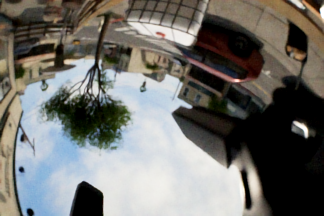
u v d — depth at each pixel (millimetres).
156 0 742
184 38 1265
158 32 1324
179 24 923
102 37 3052
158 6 816
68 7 490
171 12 840
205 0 617
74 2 454
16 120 1253
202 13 746
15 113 1209
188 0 675
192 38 1206
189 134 51
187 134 55
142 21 1013
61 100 3543
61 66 1111
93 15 981
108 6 725
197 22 827
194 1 662
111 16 2577
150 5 821
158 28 1163
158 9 845
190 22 850
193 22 858
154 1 774
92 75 3882
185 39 1300
